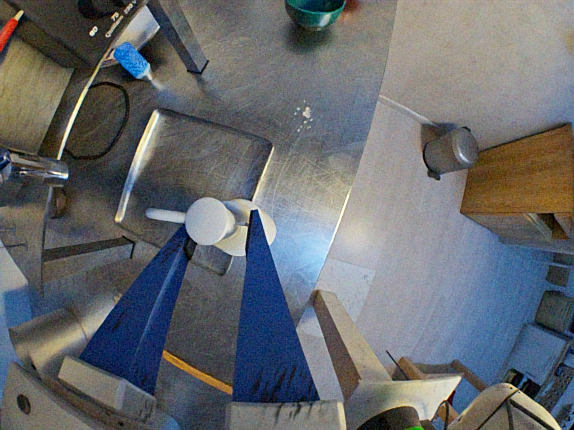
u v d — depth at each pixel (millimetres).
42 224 121
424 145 1222
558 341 582
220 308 310
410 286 1208
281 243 312
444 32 530
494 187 930
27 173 66
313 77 316
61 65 95
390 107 1225
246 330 62
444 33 535
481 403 151
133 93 315
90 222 311
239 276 311
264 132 314
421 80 877
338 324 785
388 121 1223
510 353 1181
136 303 66
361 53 317
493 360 1197
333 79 316
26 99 74
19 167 59
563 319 737
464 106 860
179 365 301
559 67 212
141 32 308
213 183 311
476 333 1202
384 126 1223
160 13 170
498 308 1206
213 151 311
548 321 952
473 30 430
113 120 314
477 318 1205
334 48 317
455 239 1214
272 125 314
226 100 315
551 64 243
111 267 310
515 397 106
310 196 313
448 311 1206
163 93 315
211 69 316
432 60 712
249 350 56
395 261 1210
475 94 732
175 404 305
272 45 317
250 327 63
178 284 90
